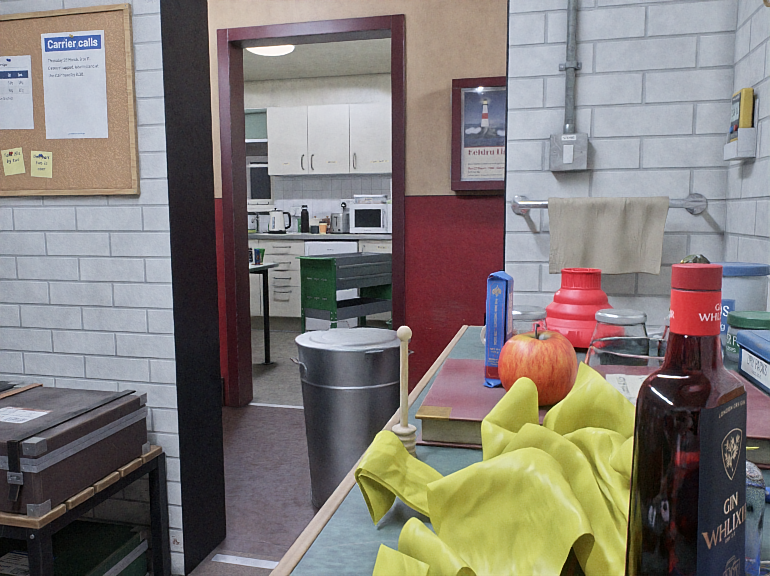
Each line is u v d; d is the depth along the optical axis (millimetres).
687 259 869
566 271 978
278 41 3507
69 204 1945
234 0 3470
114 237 1920
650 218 1482
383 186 6184
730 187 1473
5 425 1590
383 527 422
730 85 1481
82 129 1890
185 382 1964
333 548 396
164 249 1884
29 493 1481
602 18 1530
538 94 1584
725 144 1497
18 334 2045
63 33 1869
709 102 1495
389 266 5227
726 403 273
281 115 6044
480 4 3166
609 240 1497
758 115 1284
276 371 4585
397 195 3361
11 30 1911
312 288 4897
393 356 2349
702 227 1529
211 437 2125
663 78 1513
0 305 2049
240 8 3467
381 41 4945
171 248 1877
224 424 3438
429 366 3439
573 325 947
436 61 3249
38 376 2045
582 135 1533
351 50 5215
